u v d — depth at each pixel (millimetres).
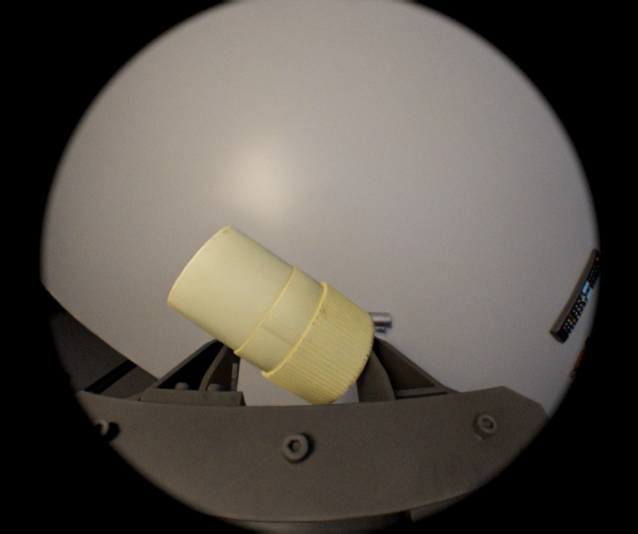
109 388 872
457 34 375
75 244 384
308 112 381
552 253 419
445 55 379
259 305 86
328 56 373
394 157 393
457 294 418
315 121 383
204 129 377
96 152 371
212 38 362
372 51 375
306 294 95
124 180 379
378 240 404
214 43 363
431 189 400
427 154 394
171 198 385
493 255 414
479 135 394
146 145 375
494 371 435
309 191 393
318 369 88
